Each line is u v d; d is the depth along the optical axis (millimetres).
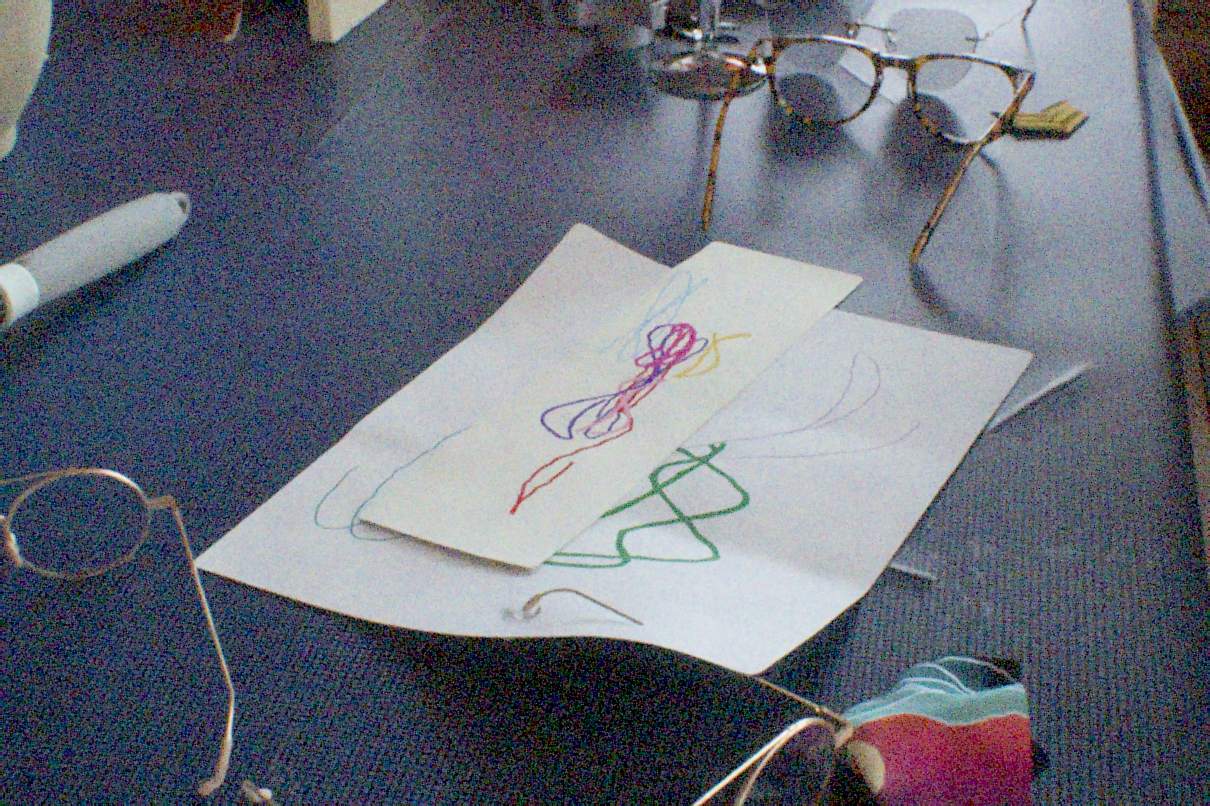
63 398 781
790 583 658
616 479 719
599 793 576
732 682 620
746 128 1014
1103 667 620
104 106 1052
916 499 706
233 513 708
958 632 640
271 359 807
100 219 863
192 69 1099
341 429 758
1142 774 575
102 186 961
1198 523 693
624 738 597
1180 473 718
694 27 1119
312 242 903
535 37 1137
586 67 1094
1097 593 654
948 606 652
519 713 608
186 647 639
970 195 937
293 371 798
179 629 648
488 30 1148
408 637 642
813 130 1010
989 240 893
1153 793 568
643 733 599
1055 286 850
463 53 1116
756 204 932
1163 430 743
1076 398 766
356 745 596
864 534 688
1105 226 900
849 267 873
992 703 572
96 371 800
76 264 836
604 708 610
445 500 710
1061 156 972
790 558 676
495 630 627
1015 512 699
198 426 761
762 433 747
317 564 678
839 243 894
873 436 746
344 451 742
